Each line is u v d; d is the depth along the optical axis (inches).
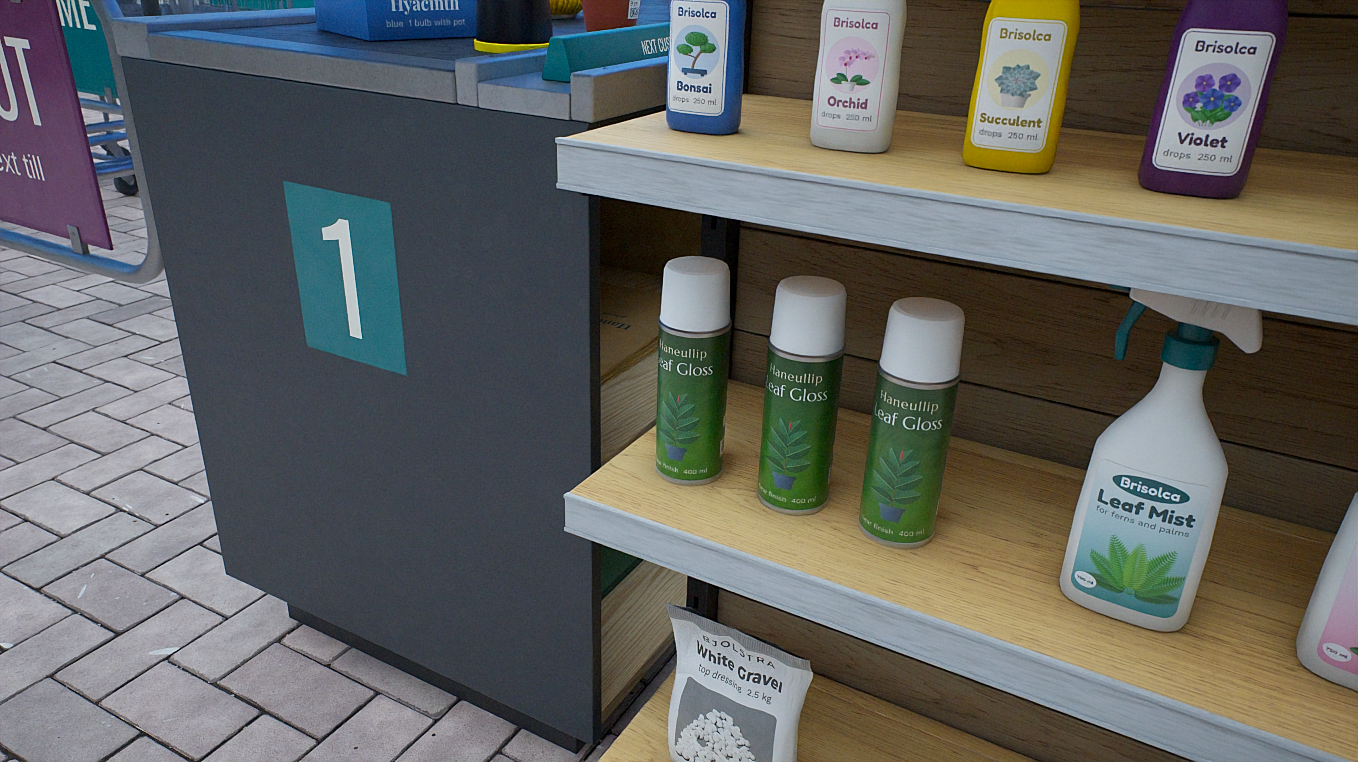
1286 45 30.01
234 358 49.40
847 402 41.85
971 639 28.44
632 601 54.83
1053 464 37.76
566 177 29.75
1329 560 26.66
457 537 45.71
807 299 30.75
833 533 32.95
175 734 50.99
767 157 27.86
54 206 57.97
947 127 33.03
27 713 52.10
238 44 41.28
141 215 137.37
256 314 47.22
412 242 40.32
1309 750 24.75
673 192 28.07
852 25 27.33
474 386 41.54
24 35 53.39
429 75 36.76
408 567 48.43
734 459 37.37
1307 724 25.61
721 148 28.84
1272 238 21.47
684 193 27.90
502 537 44.12
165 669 55.32
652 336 51.90
